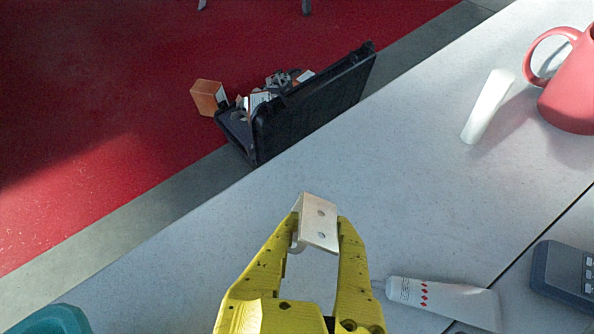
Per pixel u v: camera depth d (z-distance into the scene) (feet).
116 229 4.075
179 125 5.035
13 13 7.775
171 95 5.474
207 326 0.967
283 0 6.914
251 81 5.475
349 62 3.131
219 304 1.000
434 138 1.285
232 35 6.341
